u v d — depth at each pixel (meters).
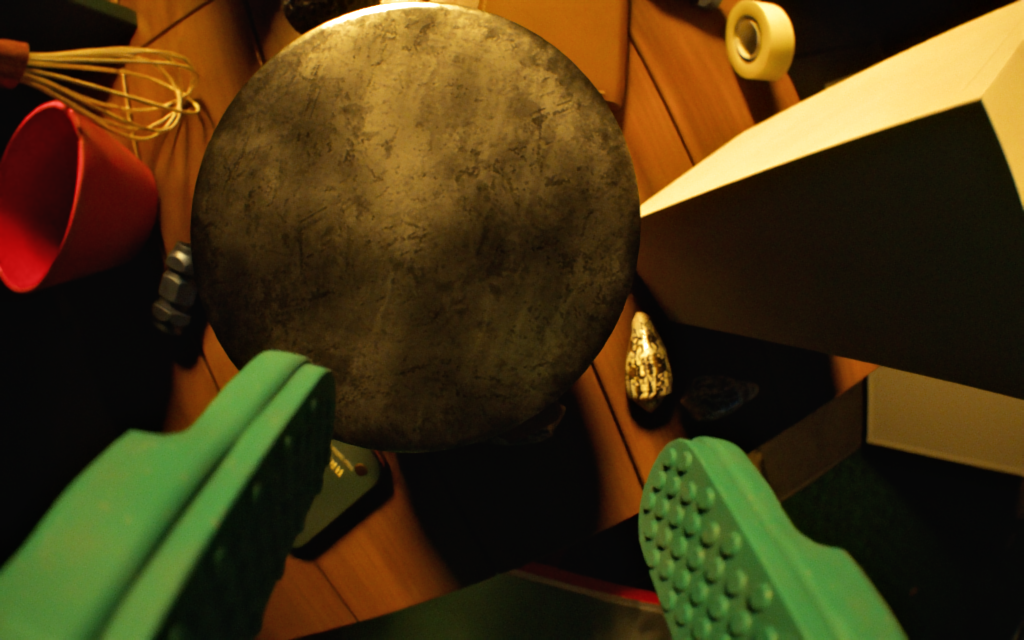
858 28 1.249
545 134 0.102
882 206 0.084
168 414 0.267
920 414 1.081
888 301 0.100
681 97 0.279
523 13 0.247
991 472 1.535
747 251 0.154
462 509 0.292
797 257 0.129
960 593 1.626
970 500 1.525
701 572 0.051
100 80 0.234
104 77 0.234
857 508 1.429
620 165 0.106
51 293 1.074
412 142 0.099
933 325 0.087
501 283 0.107
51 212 0.205
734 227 0.152
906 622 1.572
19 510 1.117
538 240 0.106
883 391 1.207
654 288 0.276
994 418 0.838
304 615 0.290
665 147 0.281
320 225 0.099
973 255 0.065
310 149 0.096
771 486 1.365
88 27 0.192
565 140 0.103
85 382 1.125
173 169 0.252
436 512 0.290
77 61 0.135
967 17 0.805
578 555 1.322
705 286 0.207
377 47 0.094
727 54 0.278
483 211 0.104
